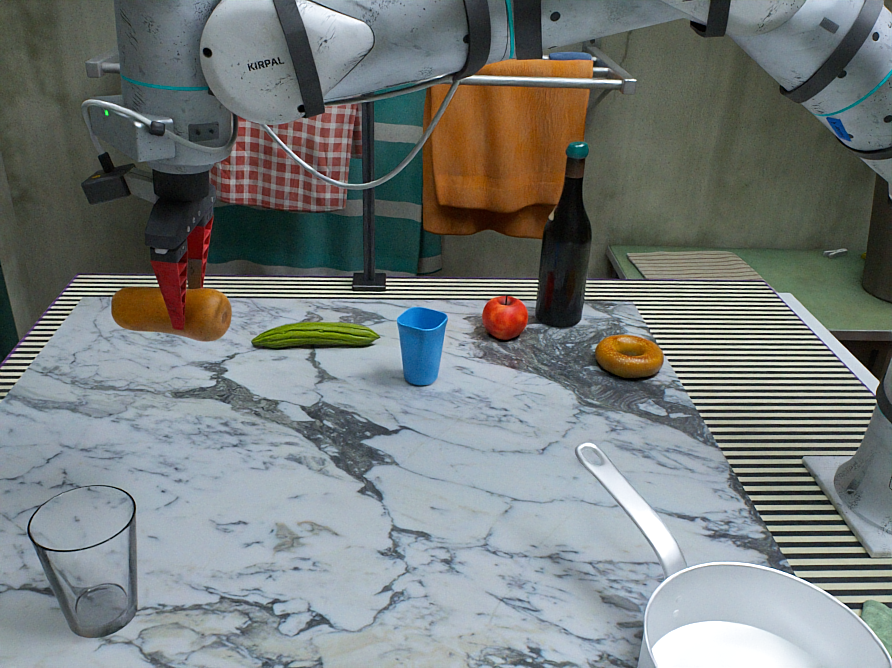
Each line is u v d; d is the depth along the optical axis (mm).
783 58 748
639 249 2063
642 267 1943
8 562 852
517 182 1740
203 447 1038
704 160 2002
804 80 761
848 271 1986
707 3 636
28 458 1006
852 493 967
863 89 754
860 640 723
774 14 645
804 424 1139
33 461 1001
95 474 983
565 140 1703
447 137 1695
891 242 1787
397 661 760
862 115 774
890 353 2284
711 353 1311
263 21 604
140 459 1012
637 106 1934
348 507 947
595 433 1099
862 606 844
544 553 893
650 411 1152
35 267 2065
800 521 958
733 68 1902
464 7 626
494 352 1285
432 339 1141
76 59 1836
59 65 1841
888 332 1716
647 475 1022
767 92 1931
